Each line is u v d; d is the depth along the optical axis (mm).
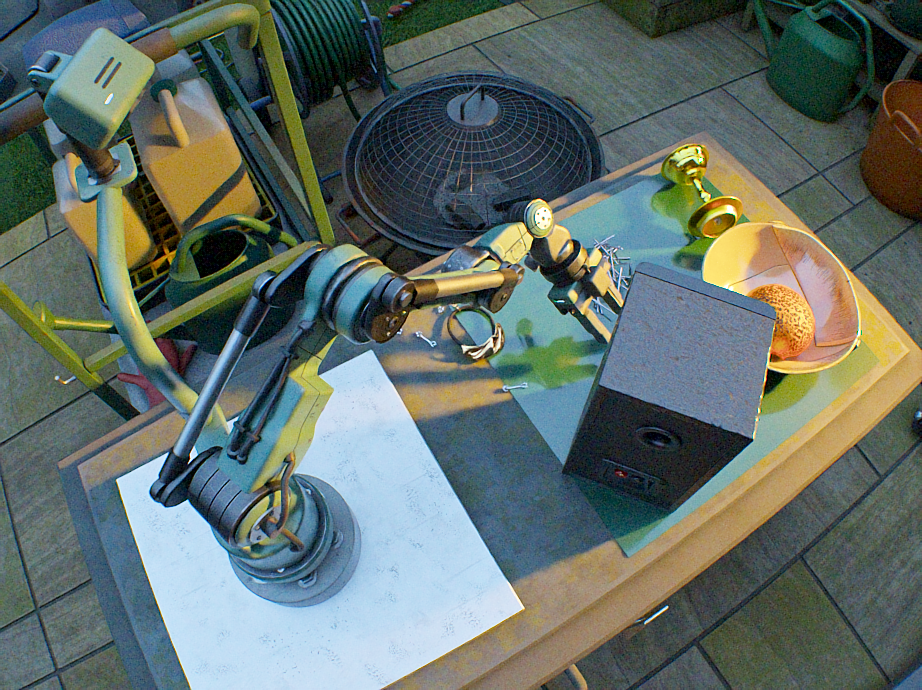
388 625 653
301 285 483
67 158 1099
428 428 773
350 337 463
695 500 719
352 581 676
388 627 652
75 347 1503
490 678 651
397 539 697
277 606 664
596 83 1904
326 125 1841
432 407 786
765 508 727
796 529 1243
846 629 1135
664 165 911
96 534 731
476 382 800
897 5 1502
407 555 689
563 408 779
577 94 1879
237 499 479
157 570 682
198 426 490
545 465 747
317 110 1876
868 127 1811
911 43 1505
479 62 1965
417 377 806
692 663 1131
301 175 946
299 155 910
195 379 1282
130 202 1237
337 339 835
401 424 762
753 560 1218
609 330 829
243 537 487
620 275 849
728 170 964
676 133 1793
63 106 432
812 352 785
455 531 700
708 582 1203
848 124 1829
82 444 1378
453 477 743
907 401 1368
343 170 1272
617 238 899
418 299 446
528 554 699
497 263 646
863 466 1299
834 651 1116
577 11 2105
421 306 531
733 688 1101
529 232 670
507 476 742
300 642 646
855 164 1741
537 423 771
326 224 1063
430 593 669
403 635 648
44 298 1582
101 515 727
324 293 460
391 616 658
